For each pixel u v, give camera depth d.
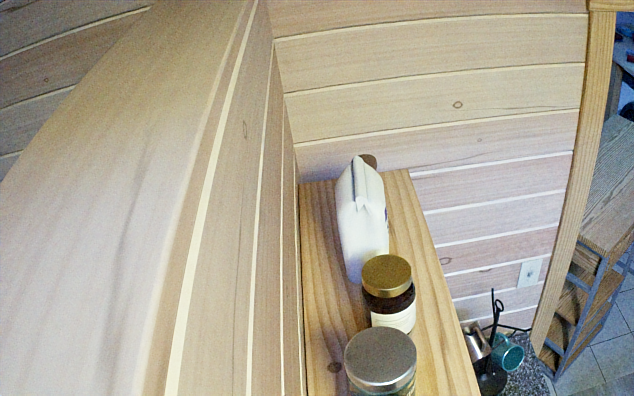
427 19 0.879
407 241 0.803
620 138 2.115
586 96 0.975
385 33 0.887
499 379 1.311
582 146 1.059
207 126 0.269
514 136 1.049
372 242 0.692
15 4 0.752
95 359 0.139
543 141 1.062
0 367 0.136
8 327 0.152
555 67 0.946
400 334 0.523
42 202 0.221
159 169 0.228
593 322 2.123
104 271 0.173
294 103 0.964
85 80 0.368
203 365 0.229
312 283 0.756
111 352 0.141
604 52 0.907
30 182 0.240
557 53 0.925
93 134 0.275
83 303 0.160
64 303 0.161
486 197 1.152
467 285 1.346
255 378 0.336
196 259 0.252
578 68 0.948
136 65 0.369
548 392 1.251
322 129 1.006
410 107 0.989
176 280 0.183
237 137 0.416
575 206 1.176
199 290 0.247
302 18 0.857
